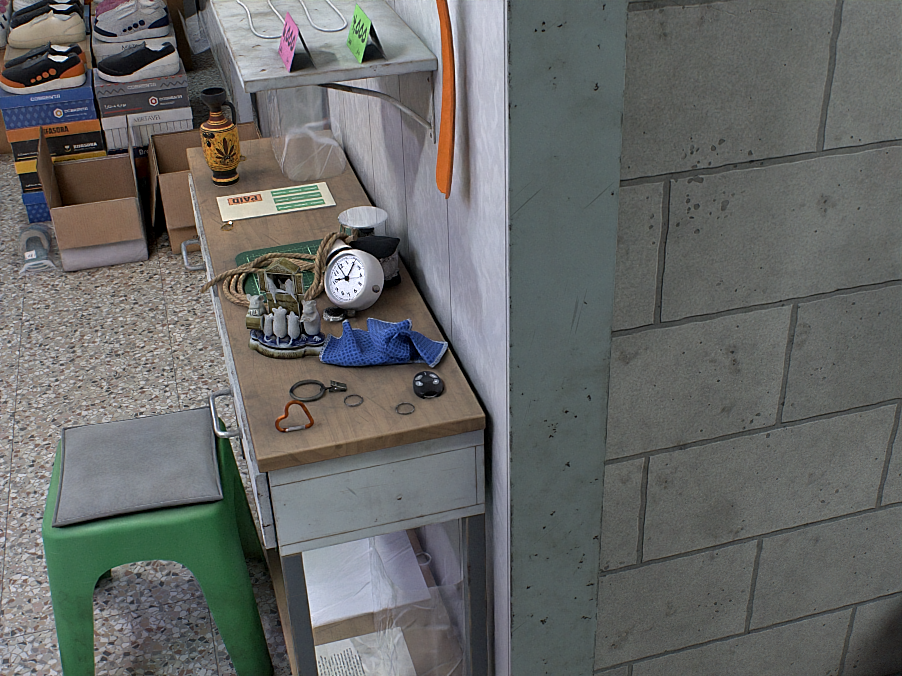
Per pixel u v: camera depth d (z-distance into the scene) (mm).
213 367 2968
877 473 1742
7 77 3514
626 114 1301
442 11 1280
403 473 1476
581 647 1619
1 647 2149
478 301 1437
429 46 1455
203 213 1992
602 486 1469
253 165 2169
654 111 1309
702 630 1814
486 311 1407
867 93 1380
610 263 1295
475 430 1461
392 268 1714
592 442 1426
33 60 3517
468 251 1443
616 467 1578
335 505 1471
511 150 1186
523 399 1359
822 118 1380
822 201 1445
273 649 2128
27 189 3690
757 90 1334
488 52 1210
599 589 1695
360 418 1453
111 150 3697
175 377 2932
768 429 1625
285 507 1449
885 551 1845
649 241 1400
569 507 1472
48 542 1835
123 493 1860
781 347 1552
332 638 1934
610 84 1180
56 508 1849
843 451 1694
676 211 1389
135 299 3290
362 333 1601
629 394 1517
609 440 1549
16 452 2676
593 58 1159
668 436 1576
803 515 1742
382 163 1905
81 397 2866
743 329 1516
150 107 3668
